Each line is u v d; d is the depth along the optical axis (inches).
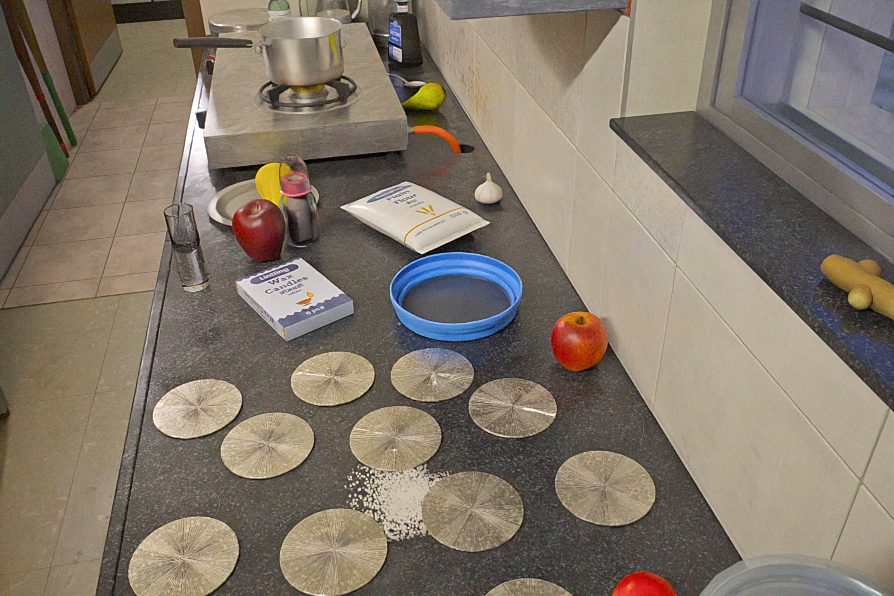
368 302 43.53
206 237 50.04
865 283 21.97
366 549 29.49
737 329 27.08
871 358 20.33
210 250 48.65
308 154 57.73
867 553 21.60
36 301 104.10
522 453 33.69
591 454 33.38
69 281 108.14
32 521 73.22
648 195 32.91
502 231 49.96
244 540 30.09
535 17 44.81
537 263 46.64
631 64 33.66
